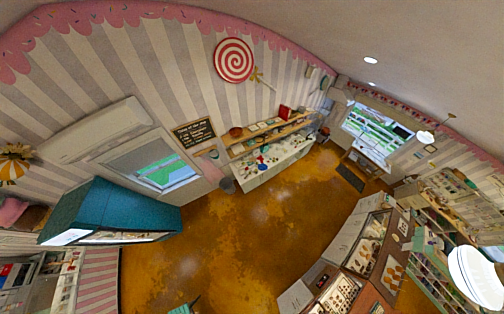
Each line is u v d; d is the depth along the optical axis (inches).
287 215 82.30
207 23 21.50
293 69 54.24
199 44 25.09
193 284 41.42
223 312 31.27
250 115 62.61
